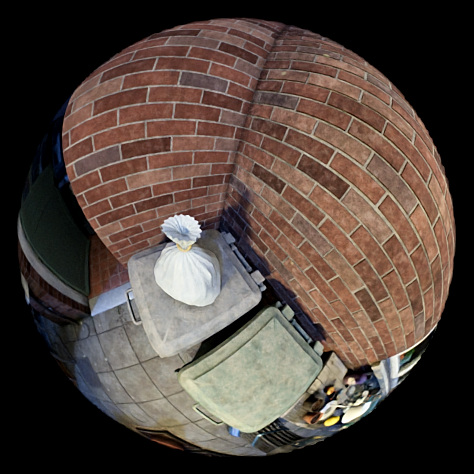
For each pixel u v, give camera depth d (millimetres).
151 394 448
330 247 441
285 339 420
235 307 485
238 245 1002
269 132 458
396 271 219
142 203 543
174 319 382
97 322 701
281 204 571
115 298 975
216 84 294
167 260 309
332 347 508
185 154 506
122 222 525
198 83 260
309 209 468
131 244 661
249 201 742
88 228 1170
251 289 551
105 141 228
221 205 959
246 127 539
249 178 668
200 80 251
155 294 416
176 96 270
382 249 266
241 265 629
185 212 787
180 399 524
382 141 147
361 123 173
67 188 696
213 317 430
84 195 286
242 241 939
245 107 450
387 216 228
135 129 283
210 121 439
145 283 430
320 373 387
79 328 489
